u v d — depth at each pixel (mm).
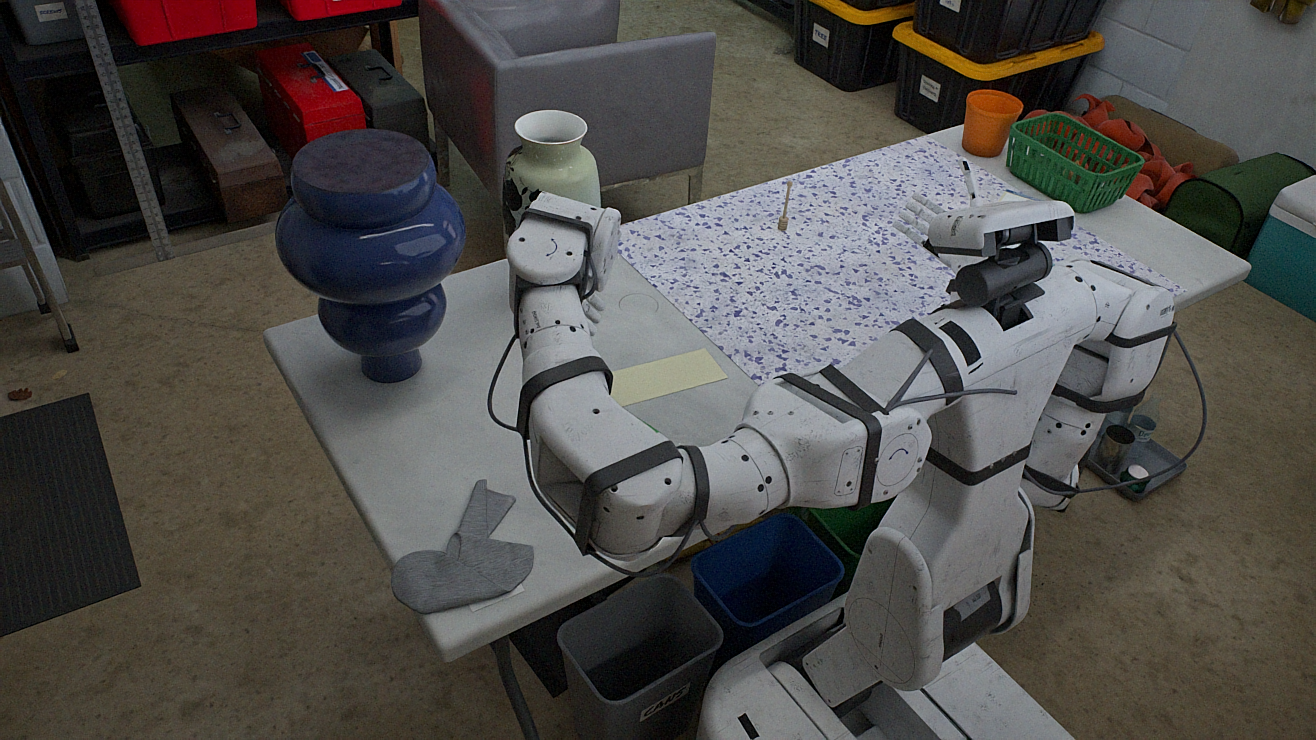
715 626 1866
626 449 949
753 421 1023
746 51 4667
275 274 3116
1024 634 2263
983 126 2351
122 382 2702
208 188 3302
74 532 2306
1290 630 2318
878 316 1888
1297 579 2437
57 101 3096
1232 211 3383
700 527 1004
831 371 1100
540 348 1043
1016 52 3865
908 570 1278
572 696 1908
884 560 1314
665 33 4769
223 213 3177
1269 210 3290
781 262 2006
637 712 1805
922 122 4123
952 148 2432
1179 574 2425
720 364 1753
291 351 1707
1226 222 3414
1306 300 3273
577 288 1126
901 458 1049
